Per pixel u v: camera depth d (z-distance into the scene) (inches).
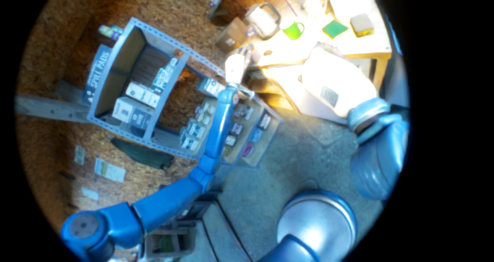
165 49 38.17
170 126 46.14
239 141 39.04
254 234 28.30
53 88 18.68
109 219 5.12
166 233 50.29
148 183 46.83
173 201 10.72
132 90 23.86
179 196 11.78
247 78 56.48
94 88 18.62
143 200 9.37
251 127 37.02
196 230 52.93
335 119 23.21
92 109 17.36
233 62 18.86
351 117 3.21
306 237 11.77
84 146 30.90
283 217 19.49
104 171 36.28
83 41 23.41
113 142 34.24
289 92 28.79
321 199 15.76
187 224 54.19
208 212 54.94
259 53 22.32
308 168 27.62
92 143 32.63
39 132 14.17
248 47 17.77
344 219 7.98
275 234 22.89
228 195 51.01
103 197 36.81
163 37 20.64
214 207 53.71
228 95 18.10
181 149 47.83
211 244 38.14
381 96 11.93
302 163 30.29
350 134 19.41
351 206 10.67
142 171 44.53
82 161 30.69
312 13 10.77
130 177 42.41
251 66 25.55
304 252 8.60
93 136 32.57
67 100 23.62
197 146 31.72
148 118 26.11
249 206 38.24
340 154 20.28
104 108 23.58
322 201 14.56
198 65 45.28
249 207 37.94
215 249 34.69
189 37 40.91
